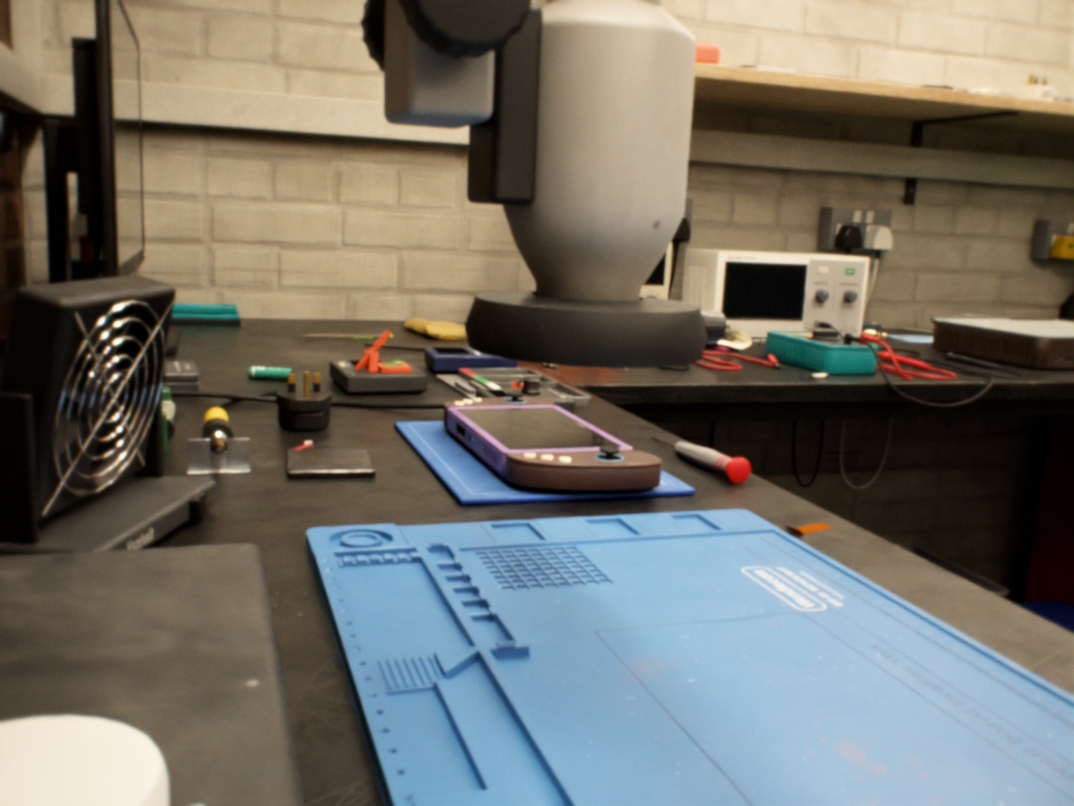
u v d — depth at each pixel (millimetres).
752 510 716
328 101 1693
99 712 332
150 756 193
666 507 713
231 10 1656
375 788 349
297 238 1759
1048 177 2193
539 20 356
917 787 361
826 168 2016
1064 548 2228
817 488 2207
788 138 1976
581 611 508
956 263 2207
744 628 497
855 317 1858
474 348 388
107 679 355
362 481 741
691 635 485
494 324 373
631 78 354
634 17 352
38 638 384
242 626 405
